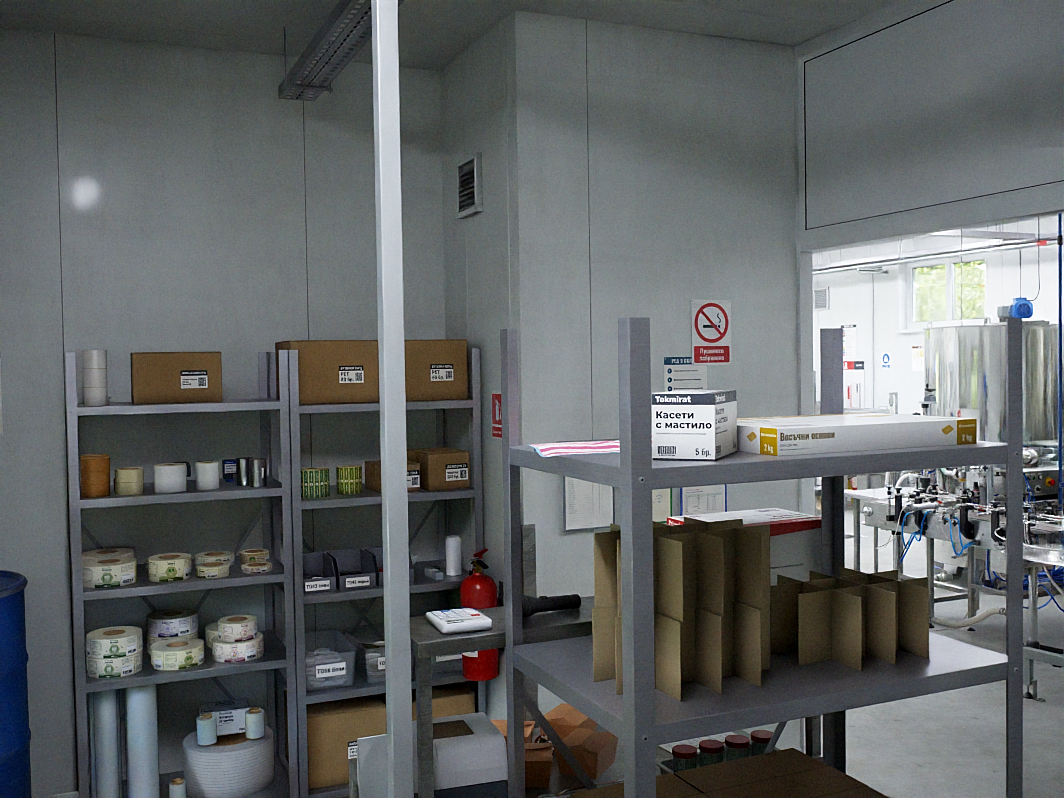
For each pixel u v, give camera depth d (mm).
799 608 1819
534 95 4080
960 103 3757
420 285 4849
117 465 4342
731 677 1763
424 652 1944
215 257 4481
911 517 6747
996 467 6510
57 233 4232
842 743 2277
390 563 1924
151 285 4380
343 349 4246
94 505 3831
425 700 1968
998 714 5316
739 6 4040
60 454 4254
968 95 3722
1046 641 6647
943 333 8208
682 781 1987
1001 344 7859
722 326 4446
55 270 4232
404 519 1933
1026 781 4474
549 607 2140
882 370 12705
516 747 1993
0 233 4149
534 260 4096
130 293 4348
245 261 4531
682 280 4366
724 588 1762
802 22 4245
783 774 2011
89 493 3880
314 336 4658
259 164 4546
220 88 4473
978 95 3681
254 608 4579
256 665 4078
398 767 1939
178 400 4053
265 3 3917
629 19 4175
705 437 1610
